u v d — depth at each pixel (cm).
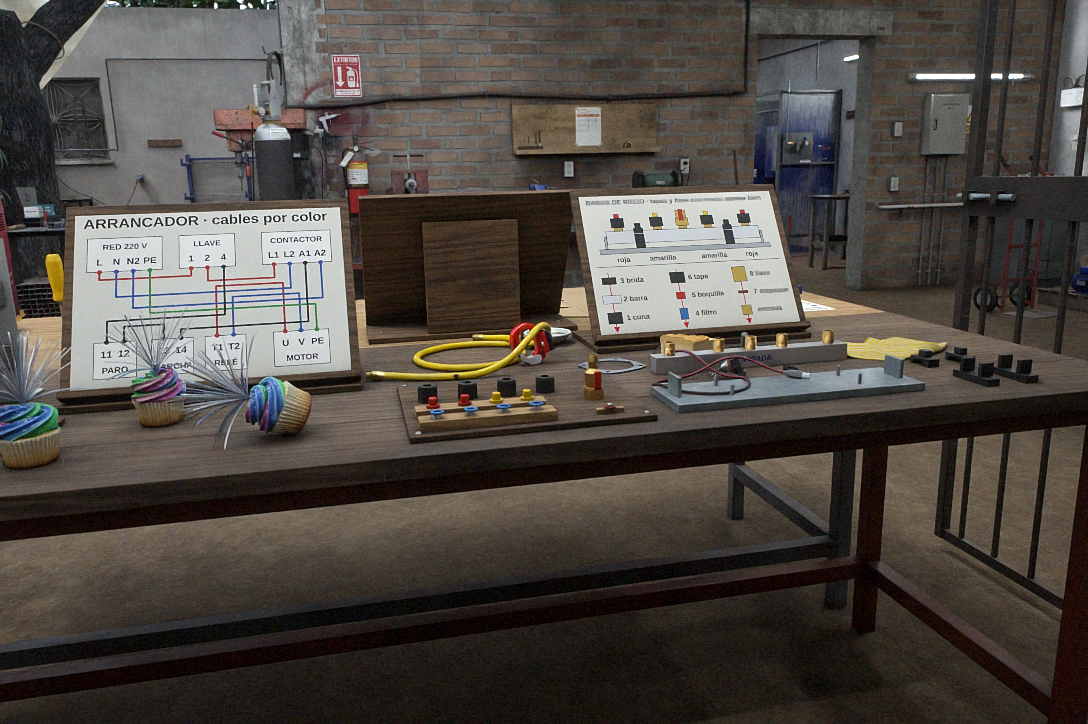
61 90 1090.3
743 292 165.8
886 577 188.9
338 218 141.8
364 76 618.1
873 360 144.9
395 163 636.8
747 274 167.3
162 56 1102.7
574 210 164.7
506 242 172.7
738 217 171.1
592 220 164.6
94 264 131.7
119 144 1113.5
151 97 1110.1
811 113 1071.9
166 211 136.7
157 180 1133.2
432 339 172.7
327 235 140.5
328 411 121.9
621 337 156.4
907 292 733.3
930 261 758.0
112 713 177.7
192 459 102.3
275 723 173.0
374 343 170.2
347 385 132.3
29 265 790.8
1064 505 272.0
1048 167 767.1
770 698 176.9
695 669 187.9
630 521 268.3
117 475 97.3
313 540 260.3
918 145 733.0
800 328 165.7
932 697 175.9
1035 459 314.6
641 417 112.5
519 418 110.2
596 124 661.6
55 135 1099.7
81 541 264.0
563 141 658.7
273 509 102.8
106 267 131.9
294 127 570.5
